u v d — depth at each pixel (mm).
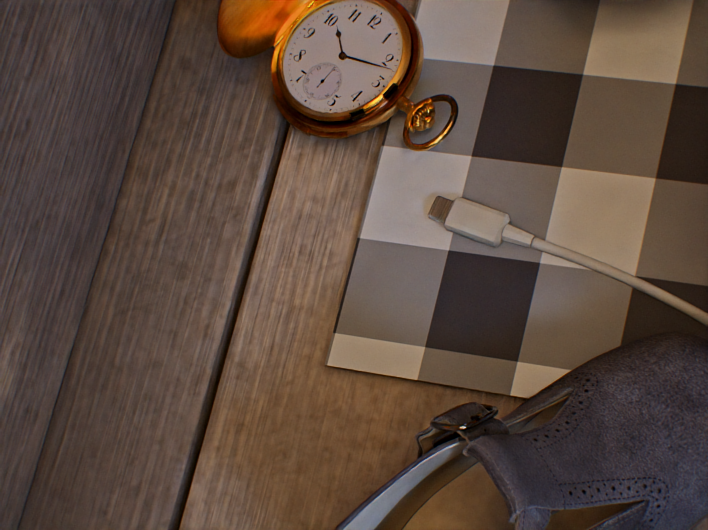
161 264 662
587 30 645
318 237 648
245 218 659
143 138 682
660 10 640
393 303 629
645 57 635
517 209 628
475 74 651
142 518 629
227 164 669
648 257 610
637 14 642
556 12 651
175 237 664
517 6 656
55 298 637
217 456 629
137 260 665
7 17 585
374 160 653
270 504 618
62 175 631
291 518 614
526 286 618
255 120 672
